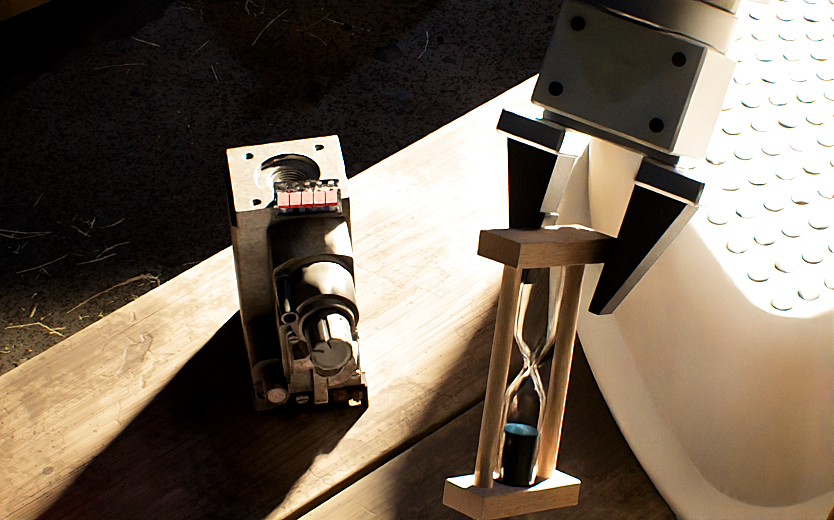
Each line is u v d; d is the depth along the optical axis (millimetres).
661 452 1111
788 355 1015
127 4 2830
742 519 1074
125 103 2677
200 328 1206
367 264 1242
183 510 1105
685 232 1068
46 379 1178
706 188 878
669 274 1078
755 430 1047
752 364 1023
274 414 1155
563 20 880
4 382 1177
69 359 1189
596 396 1159
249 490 1114
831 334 1017
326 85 2694
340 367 1073
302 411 1149
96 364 1186
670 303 1085
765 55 1169
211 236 2487
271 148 1142
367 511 1102
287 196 1097
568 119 901
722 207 1076
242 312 1156
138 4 2829
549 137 896
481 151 1316
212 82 2705
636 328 1144
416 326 1203
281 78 2707
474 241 1255
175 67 2727
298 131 2627
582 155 1290
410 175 1300
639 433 1124
